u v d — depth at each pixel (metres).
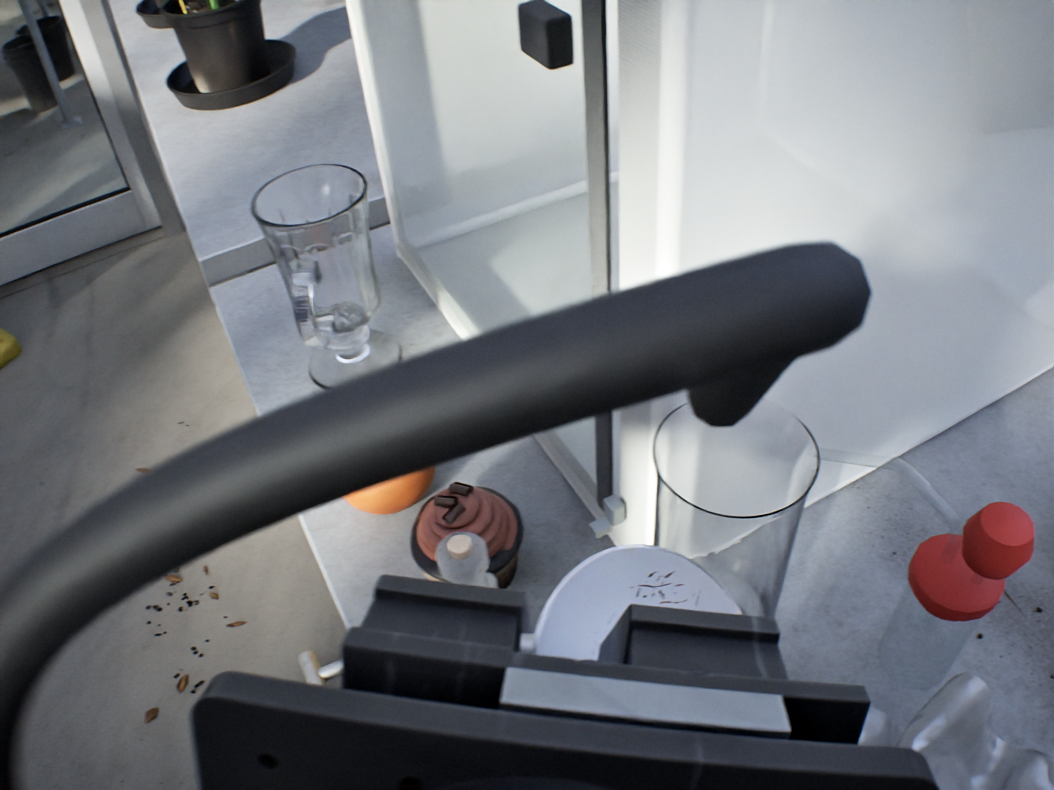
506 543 0.467
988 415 0.560
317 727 0.108
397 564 0.507
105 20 1.862
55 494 1.634
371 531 0.526
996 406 0.565
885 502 0.515
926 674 0.431
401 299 0.692
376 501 0.507
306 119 0.949
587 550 0.506
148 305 2.071
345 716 0.107
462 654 0.123
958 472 0.527
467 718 0.109
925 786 0.104
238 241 0.774
